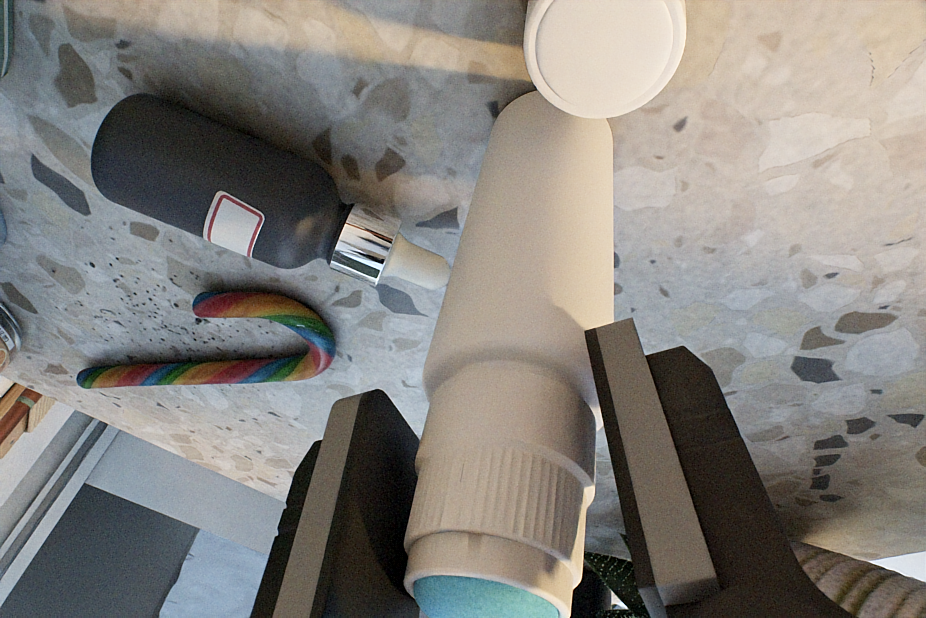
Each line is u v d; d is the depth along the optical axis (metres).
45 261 0.230
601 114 0.108
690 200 0.152
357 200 0.175
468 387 0.081
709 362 0.197
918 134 0.128
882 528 0.255
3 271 0.241
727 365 0.197
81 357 0.284
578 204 0.106
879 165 0.135
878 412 0.199
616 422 0.062
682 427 0.063
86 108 0.169
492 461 0.073
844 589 0.212
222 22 0.141
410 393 0.248
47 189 0.198
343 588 0.064
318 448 0.085
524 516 0.068
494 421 0.076
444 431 0.078
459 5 0.128
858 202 0.143
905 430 0.203
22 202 0.206
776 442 0.223
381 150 0.160
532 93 0.136
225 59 0.148
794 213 0.149
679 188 0.150
